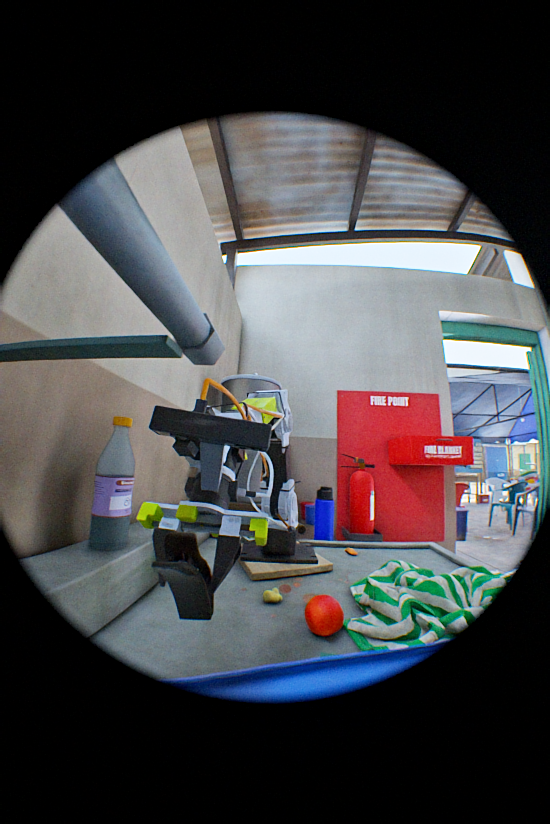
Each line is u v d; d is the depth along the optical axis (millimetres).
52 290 335
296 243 1712
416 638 274
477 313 1633
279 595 420
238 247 1736
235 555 300
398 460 1330
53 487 354
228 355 1408
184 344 168
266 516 320
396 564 464
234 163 1275
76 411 403
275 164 1296
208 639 304
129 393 553
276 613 382
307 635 326
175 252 723
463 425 6772
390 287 1720
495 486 4998
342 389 1593
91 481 439
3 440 272
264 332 1716
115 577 328
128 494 400
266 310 1750
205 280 994
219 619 355
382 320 1671
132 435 569
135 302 553
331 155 1241
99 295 438
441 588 326
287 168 1326
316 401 1589
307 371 1635
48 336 339
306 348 1669
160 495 703
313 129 1088
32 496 315
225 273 1274
